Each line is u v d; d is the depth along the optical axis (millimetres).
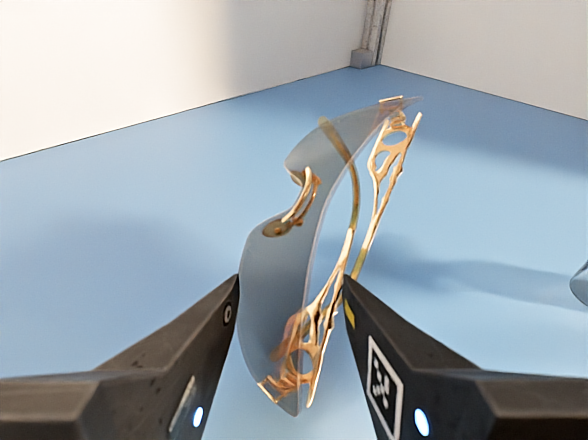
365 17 726
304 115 536
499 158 440
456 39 644
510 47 586
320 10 628
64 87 408
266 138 468
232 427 186
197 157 421
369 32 739
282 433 184
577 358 223
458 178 398
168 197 353
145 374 60
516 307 254
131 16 420
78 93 422
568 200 368
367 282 269
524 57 577
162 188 365
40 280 262
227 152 433
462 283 271
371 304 98
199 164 407
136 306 246
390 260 289
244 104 566
